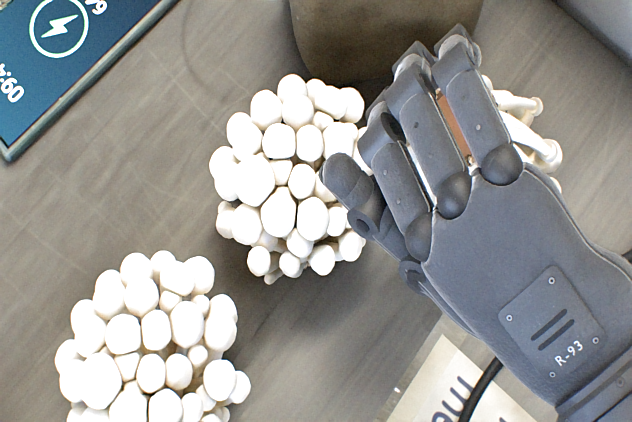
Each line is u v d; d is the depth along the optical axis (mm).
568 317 475
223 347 567
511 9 710
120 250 653
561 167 672
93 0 700
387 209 514
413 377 628
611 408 469
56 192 666
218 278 648
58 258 652
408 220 491
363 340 635
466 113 479
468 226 473
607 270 475
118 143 677
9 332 636
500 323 486
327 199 591
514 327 483
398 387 626
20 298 643
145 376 548
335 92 605
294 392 625
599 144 678
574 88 691
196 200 664
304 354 632
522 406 622
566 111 685
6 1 712
